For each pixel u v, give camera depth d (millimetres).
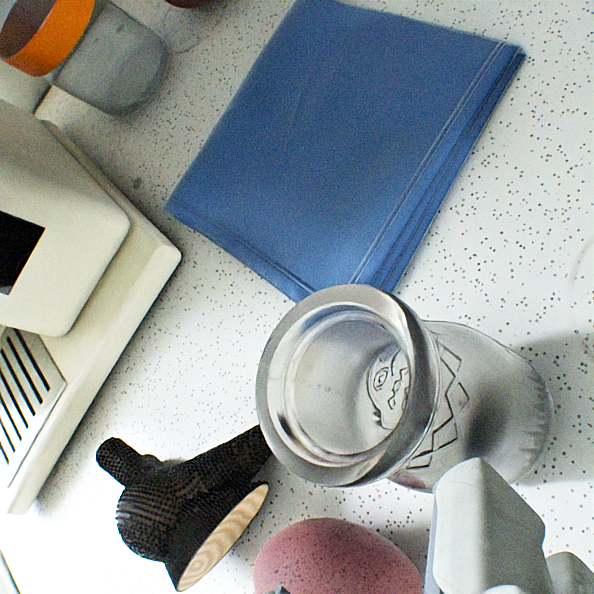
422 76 338
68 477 435
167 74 481
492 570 85
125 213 420
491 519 98
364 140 350
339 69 374
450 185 318
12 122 428
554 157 293
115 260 413
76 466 432
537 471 265
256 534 336
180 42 483
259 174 388
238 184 394
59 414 413
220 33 457
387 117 345
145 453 380
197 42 470
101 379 417
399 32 355
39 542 439
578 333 269
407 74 344
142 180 463
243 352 370
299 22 391
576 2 303
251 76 400
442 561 93
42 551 435
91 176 456
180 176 439
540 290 283
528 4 319
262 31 431
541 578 85
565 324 273
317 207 357
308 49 388
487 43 320
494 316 293
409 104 339
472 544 93
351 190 347
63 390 413
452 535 98
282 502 332
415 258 323
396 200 327
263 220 374
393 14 364
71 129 544
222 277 394
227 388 371
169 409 393
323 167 362
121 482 335
